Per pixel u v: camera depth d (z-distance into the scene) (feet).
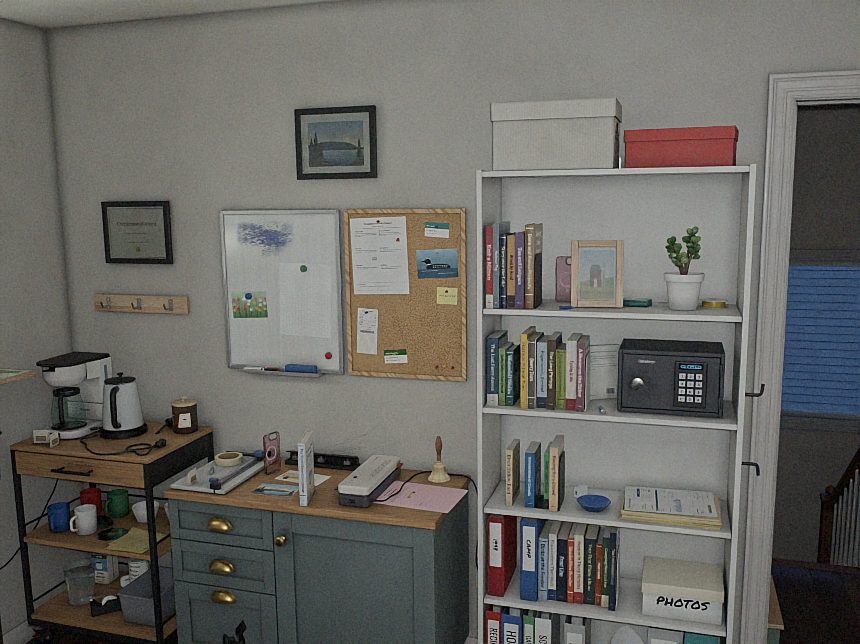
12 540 10.256
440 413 9.656
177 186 10.268
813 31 7.854
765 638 9.019
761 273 8.282
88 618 10.136
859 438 19.514
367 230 9.534
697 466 8.762
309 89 9.527
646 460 8.920
